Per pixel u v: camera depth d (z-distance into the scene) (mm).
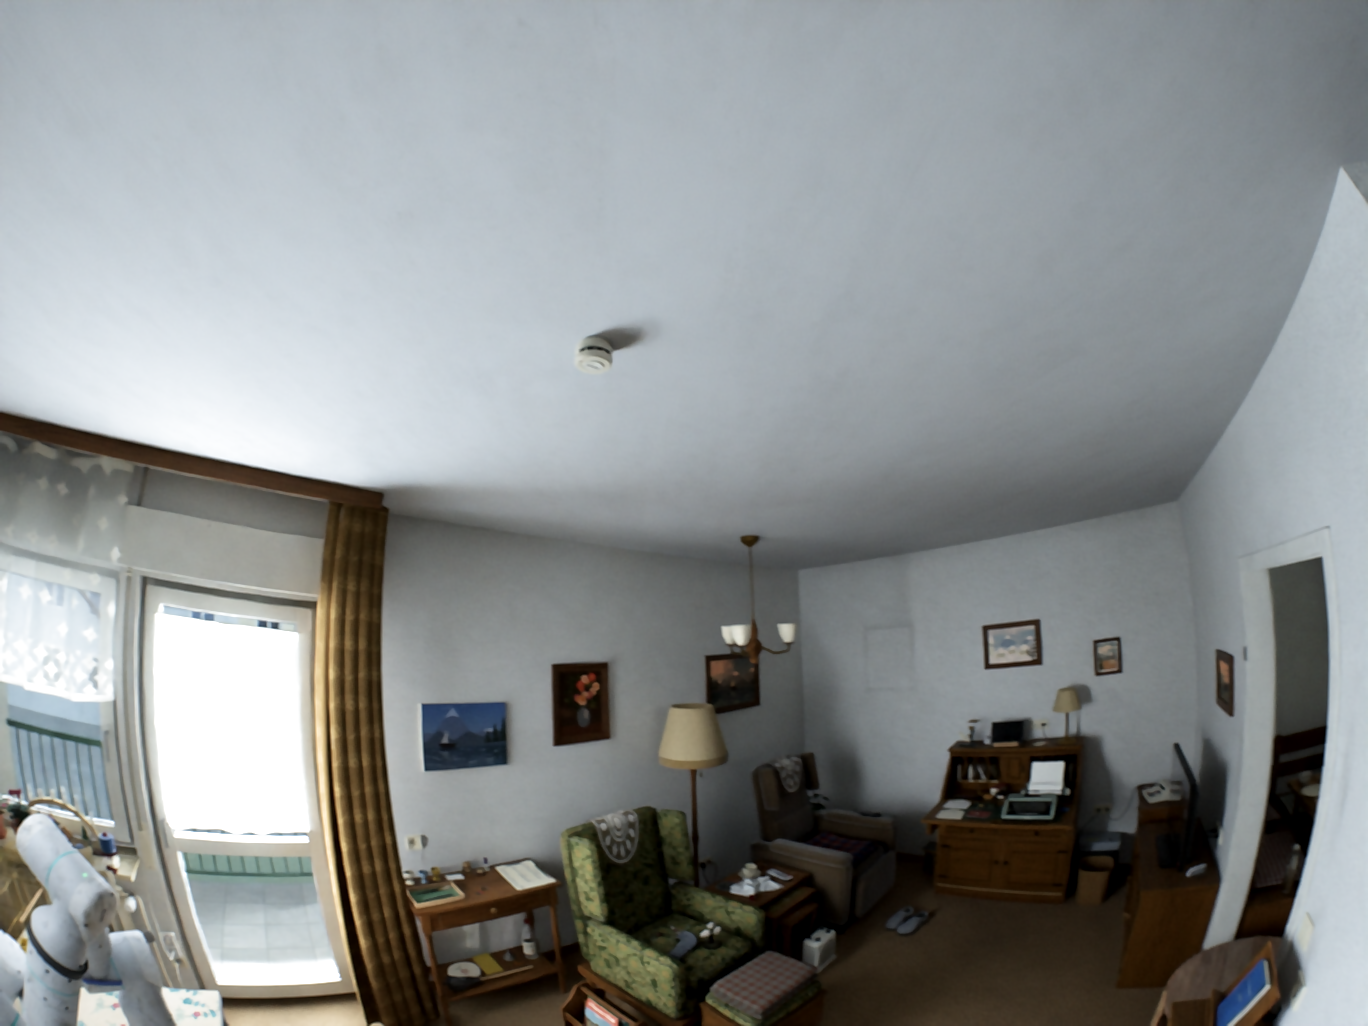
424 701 2077
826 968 1940
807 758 3273
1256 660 1061
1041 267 649
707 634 3526
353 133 395
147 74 171
